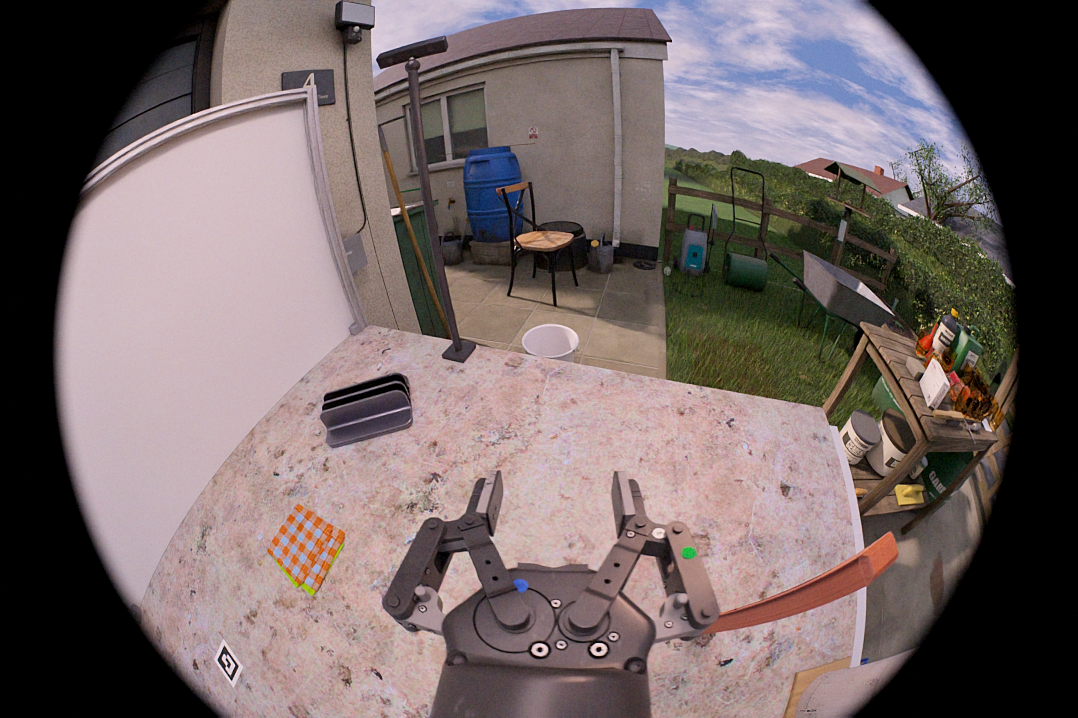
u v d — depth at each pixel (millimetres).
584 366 635
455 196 3291
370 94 758
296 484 403
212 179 282
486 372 637
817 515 291
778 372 1545
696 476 407
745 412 493
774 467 387
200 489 326
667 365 1688
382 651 210
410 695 164
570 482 426
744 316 2024
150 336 223
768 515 324
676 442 464
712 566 288
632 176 2572
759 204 2216
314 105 422
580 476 433
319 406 566
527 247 2104
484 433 509
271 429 504
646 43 1615
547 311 2250
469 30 3750
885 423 631
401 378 568
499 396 579
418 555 111
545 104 2350
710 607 75
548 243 2121
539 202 3057
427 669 201
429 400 577
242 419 471
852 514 263
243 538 287
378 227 1062
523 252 3263
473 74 2269
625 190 2685
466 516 136
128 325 163
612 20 2141
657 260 3042
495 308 2328
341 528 352
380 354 711
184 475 289
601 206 2873
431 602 94
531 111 2434
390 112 2731
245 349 474
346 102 682
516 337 2001
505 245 2879
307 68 458
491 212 2655
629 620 80
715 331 1936
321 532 333
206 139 219
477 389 597
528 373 627
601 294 2425
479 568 103
